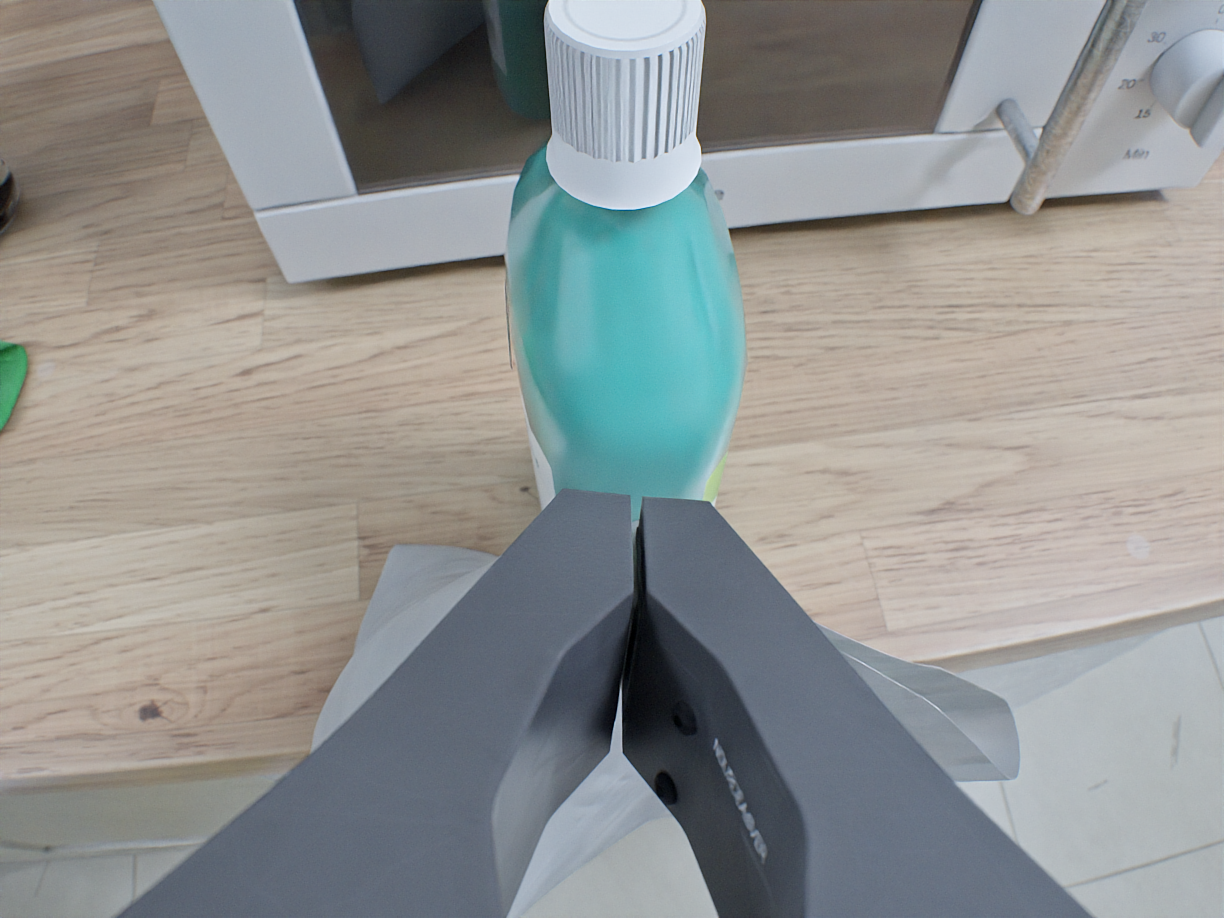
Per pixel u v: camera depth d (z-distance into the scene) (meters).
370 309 0.398
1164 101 0.333
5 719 0.311
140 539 0.346
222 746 0.307
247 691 0.316
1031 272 0.402
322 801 0.065
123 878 1.094
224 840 0.061
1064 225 0.416
